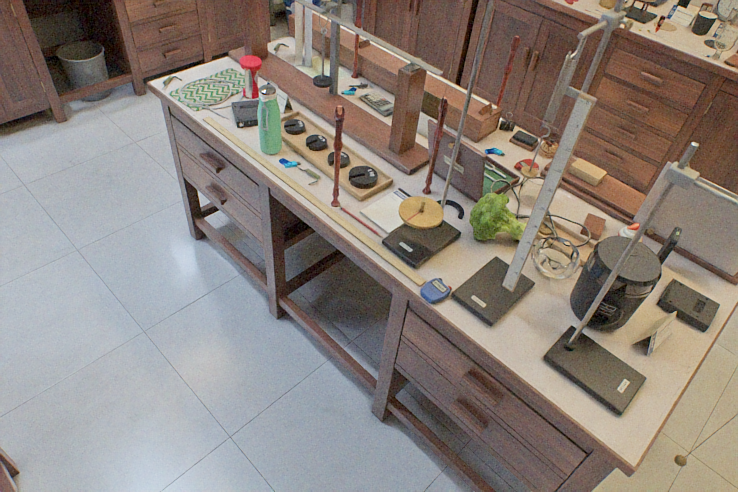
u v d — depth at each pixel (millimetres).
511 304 1335
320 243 2571
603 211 1653
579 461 1235
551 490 1372
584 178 1696
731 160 2514
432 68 1520
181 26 3298
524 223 1501
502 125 1920
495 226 1435
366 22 3779
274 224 1853
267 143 1687
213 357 2085
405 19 3517
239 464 1804
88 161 2863
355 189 1625
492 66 3215
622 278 1178
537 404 1254
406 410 1837
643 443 1121
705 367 2241
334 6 1720
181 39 3352
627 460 1092
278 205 1811
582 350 1253
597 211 1654
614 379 1204
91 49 3260
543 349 1270
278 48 2247
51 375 1976
